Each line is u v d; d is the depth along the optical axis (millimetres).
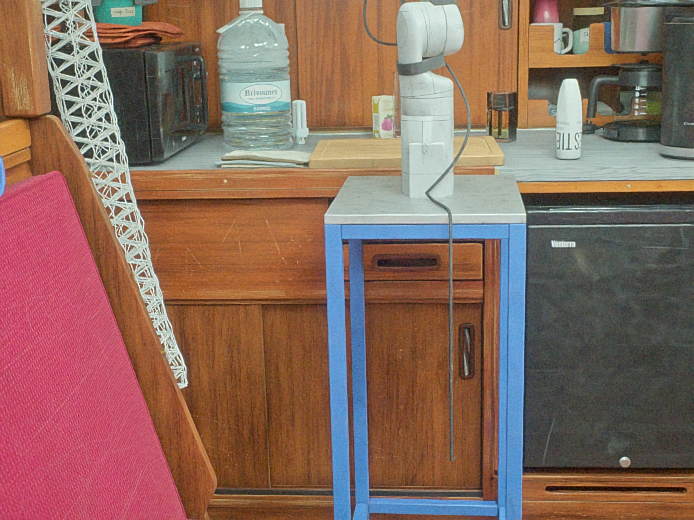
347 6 2625
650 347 2160
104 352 1440
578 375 2186
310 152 2368
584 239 2114
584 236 2113
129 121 2195
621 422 2205
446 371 2241
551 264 2132
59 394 1259
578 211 2102
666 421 2197
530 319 2164
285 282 2190
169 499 1542
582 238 2114
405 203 1769
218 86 2714
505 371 2095
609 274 2128
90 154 2219
